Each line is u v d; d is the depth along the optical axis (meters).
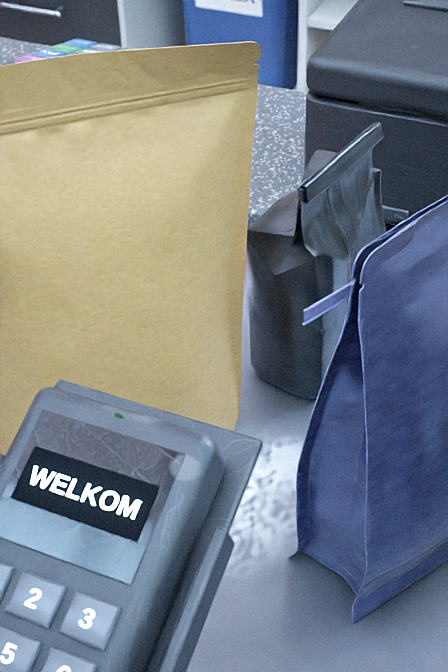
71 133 0.518
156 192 0.541
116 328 0.572
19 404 0.598
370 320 0.457
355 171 0.654
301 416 0.701
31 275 0.541
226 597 0.591
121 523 0.379
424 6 0.842
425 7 0.842
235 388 0.660
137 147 0.530
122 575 0.370
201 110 0.534
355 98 0.784
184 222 0.556
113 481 0.387
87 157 0.524
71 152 0.521
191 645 0.382
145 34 2.596
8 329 0.566
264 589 0.594
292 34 2.536
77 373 0.581
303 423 0.696
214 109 0.536
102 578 0.372
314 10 2.318
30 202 0.523
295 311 0.656
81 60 0.498
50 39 2.601
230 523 0.405
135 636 0.363
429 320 0.482
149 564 0.371
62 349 0.570
